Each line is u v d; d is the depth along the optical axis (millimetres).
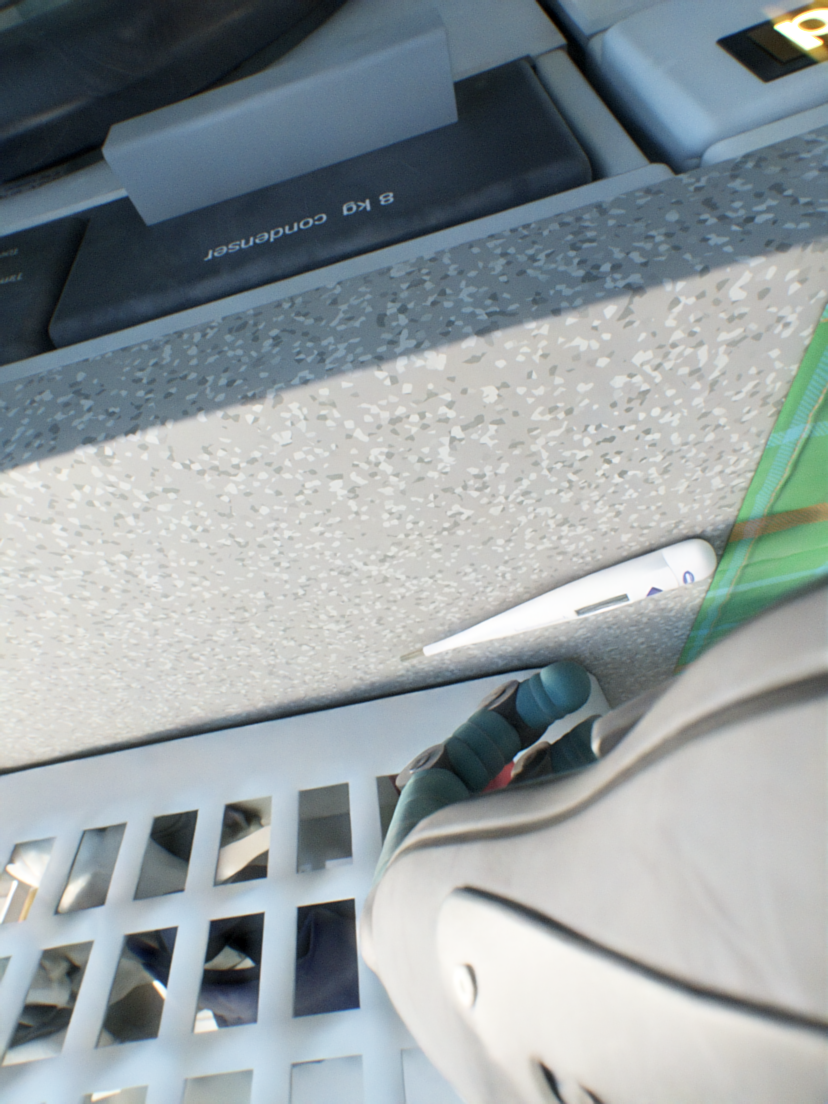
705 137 173
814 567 231
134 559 174
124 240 227
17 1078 223
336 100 203
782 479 178
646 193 136
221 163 214
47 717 267
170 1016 222
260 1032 211
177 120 206
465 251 142
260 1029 212
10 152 281
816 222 117
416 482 160
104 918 252
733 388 144
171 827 373
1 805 304
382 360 127
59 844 281
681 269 119
